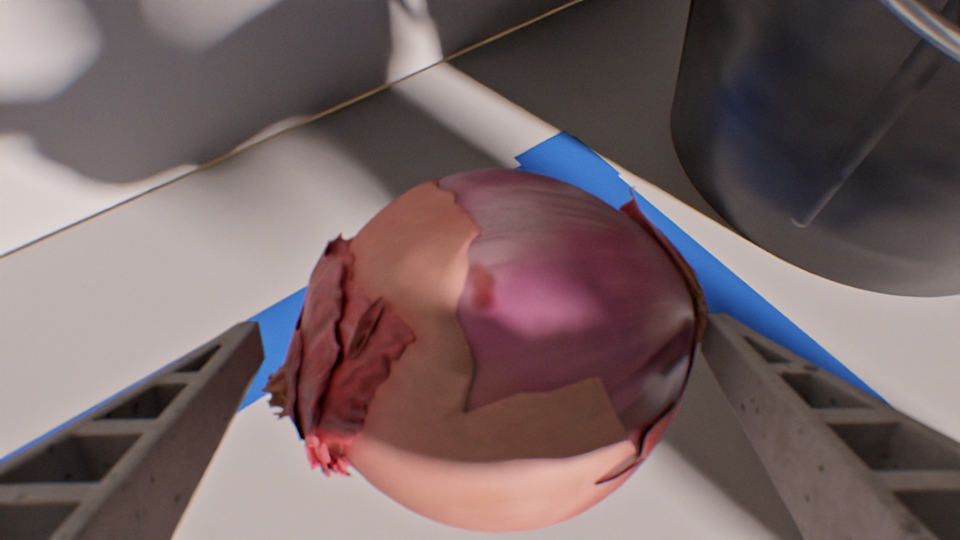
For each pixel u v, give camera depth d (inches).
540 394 3.66
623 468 4.21
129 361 10.46
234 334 4.51
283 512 9.14
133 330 10.81
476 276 3.80
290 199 12.68
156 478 3.23
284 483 9.38
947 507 2.84
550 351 3.69
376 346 3.86
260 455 9.62
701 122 12.07
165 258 11.72
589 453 3.86
